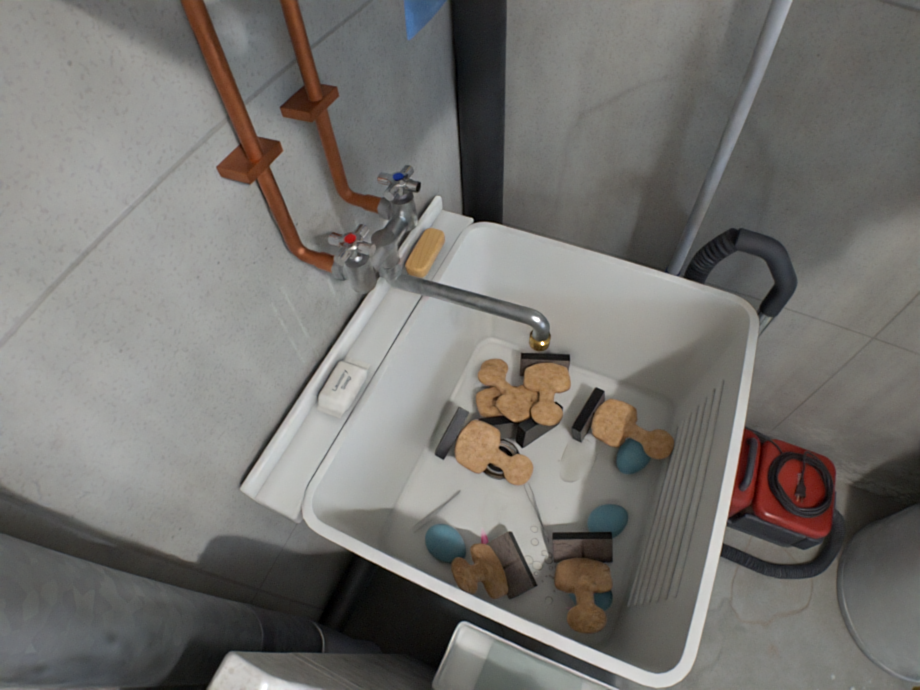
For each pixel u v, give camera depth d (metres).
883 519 1.246
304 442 0.671
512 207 1.138
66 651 0.306
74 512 0.410
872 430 1.179
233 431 0.597
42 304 0.332
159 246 0.414
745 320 0.749
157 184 0.391
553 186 1.040
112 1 0.300
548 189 1.052
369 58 0.595
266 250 0.548
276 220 0.508
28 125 0.282
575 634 0.791
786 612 1.237
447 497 0.930
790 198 0.823
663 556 0.711
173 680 0.454
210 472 0.579
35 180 0.299
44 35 0.269
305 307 0.657
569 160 0.971
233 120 0.406
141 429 0.459
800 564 1.300
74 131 0.312
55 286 0.337
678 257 0.946
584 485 0.926
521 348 1.091
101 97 0.321
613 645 0.747
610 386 1.033
